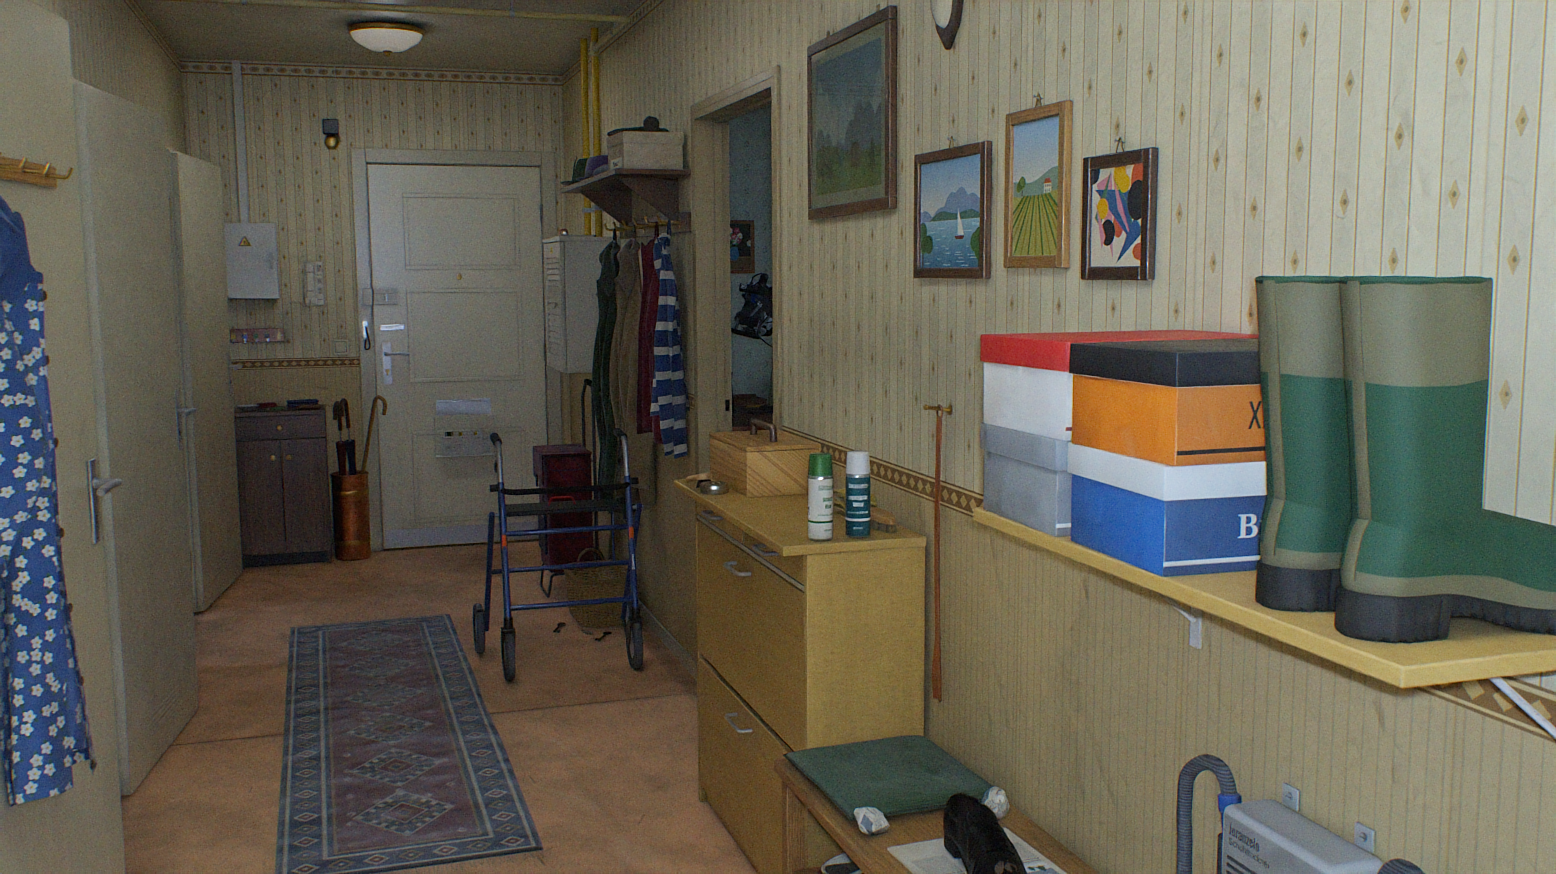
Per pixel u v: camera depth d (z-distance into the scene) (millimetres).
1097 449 1639
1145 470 1534
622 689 4917
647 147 4787
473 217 7338
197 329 6070
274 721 4589
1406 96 1594
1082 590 2351
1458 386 1212
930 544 2960
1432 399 1209
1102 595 2289
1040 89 2416
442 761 4191
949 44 2741
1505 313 1472
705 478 3583
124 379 3969
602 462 6008
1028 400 1804
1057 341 1724
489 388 7468
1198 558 1524
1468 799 1550
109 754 2983
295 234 7080
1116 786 2273
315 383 7194
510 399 7509
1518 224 1451
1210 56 1946
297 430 6937
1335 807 1763
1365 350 1224
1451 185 1536
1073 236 2329
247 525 6917
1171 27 2033
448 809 3817
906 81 2977
